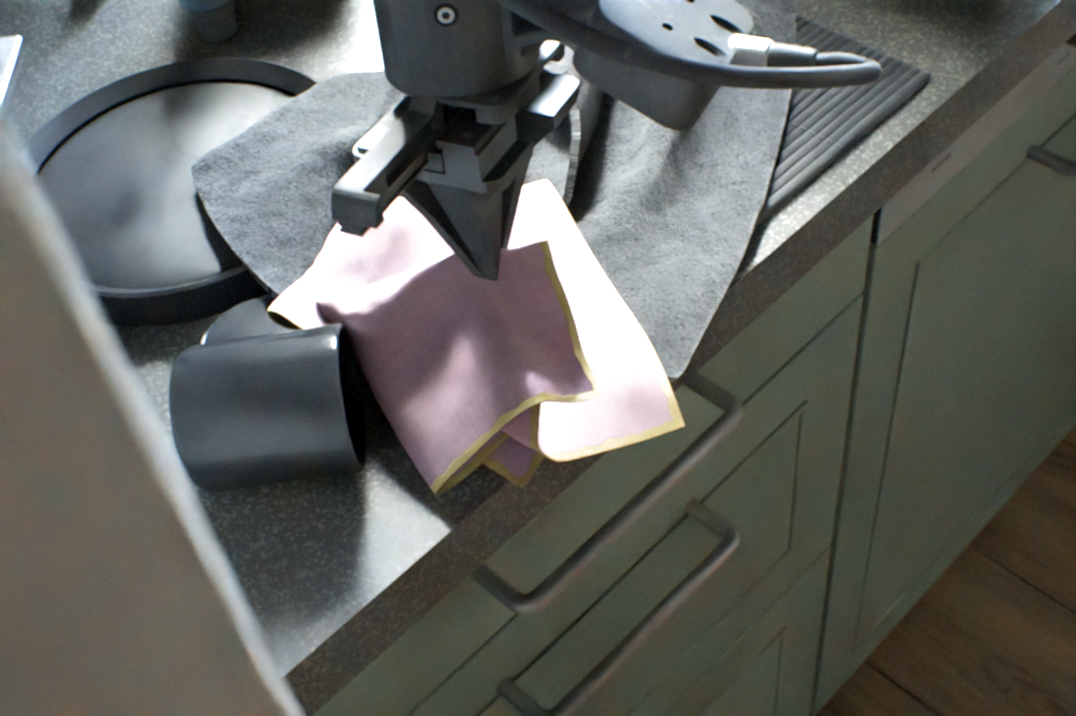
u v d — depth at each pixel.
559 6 0.454
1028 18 0.727
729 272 0.616
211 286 0.624
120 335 0.637
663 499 0.786
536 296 0.555
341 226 0.445
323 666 0.528
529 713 0.737
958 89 0.694
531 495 0.581
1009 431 1.302
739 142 0.671
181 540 0.110
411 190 0.515
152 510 0.105
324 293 0.609
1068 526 1.561
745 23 0.447
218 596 0.117
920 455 1.124
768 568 0.986
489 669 0.732
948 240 0.908
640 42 0.424
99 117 0.728
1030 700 1.428
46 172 0.698
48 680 0.107
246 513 0.562
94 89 0.768
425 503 0.556
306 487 0.568
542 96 0.510
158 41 0.793
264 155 0.663
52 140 0.712
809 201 0.651
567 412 0.570
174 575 0.111
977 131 0.851
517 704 0.742
